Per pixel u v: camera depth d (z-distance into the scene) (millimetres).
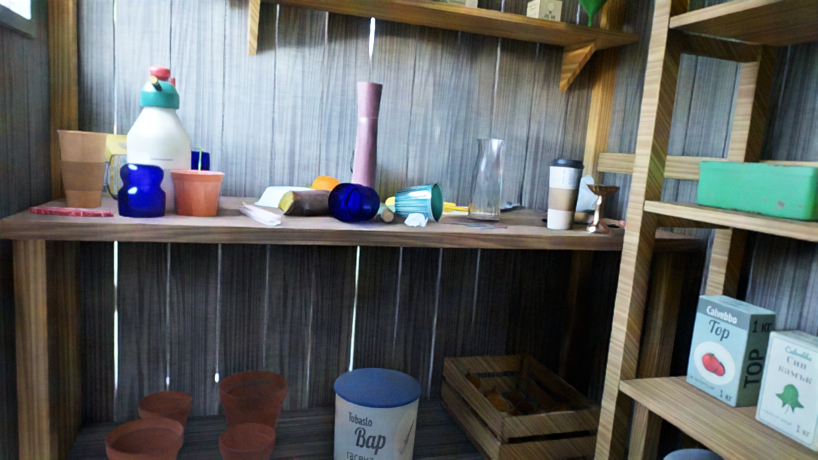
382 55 1584
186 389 1575
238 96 1488
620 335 1224
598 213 1332
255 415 1422
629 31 1711
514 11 1679
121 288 1481
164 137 1126
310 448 1470
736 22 1033
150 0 1392
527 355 1827
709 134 1415
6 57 1063
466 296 1789
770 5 914
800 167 922
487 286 1805
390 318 1724
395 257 1696
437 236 1162
